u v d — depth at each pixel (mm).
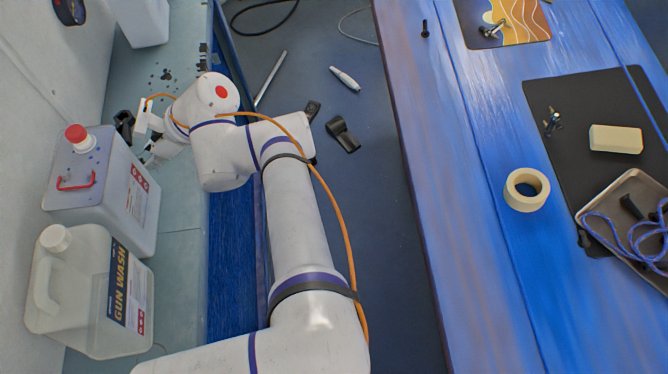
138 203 1165
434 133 1498
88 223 1057
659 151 1391
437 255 1311
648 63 1547
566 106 1494
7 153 1030
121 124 1405
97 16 1528
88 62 1430
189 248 1222
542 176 1339
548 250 1288
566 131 1452
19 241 1029
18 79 1100
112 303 954
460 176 1418
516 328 1202
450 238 1330
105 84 1517
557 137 1445
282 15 2926
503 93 1546
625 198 1308
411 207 2237
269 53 2787
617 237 1272
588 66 1564
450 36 1683
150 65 1541
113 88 1509
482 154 1439
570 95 1512
